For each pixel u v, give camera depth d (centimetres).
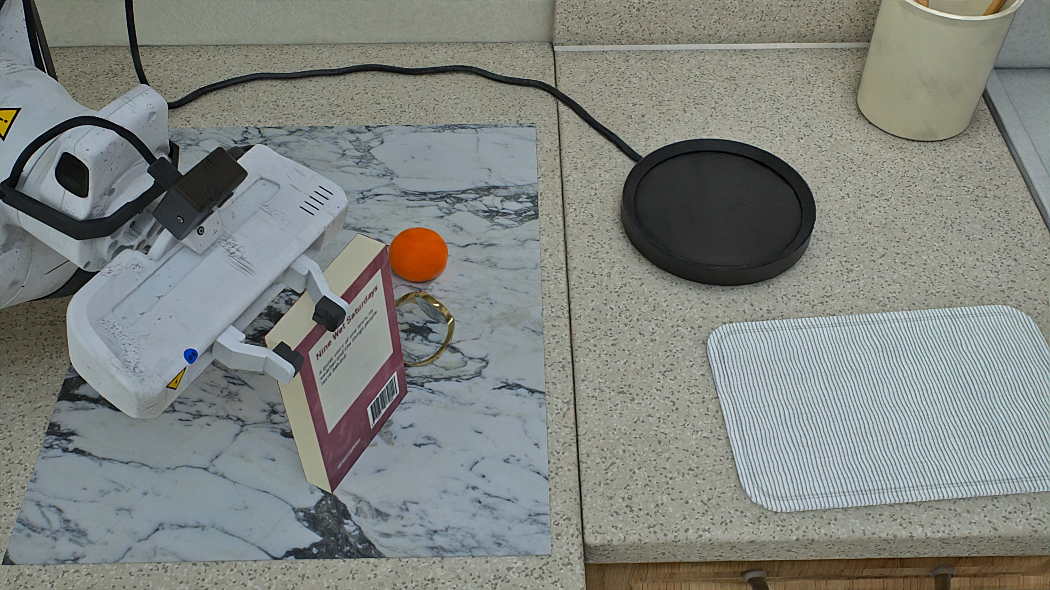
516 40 120.8
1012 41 114.1
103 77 115.6
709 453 83.3
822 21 117.3
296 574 76.4
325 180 70.8
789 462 82.3
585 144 108.2
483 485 81.2
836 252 98.0
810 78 115.7
